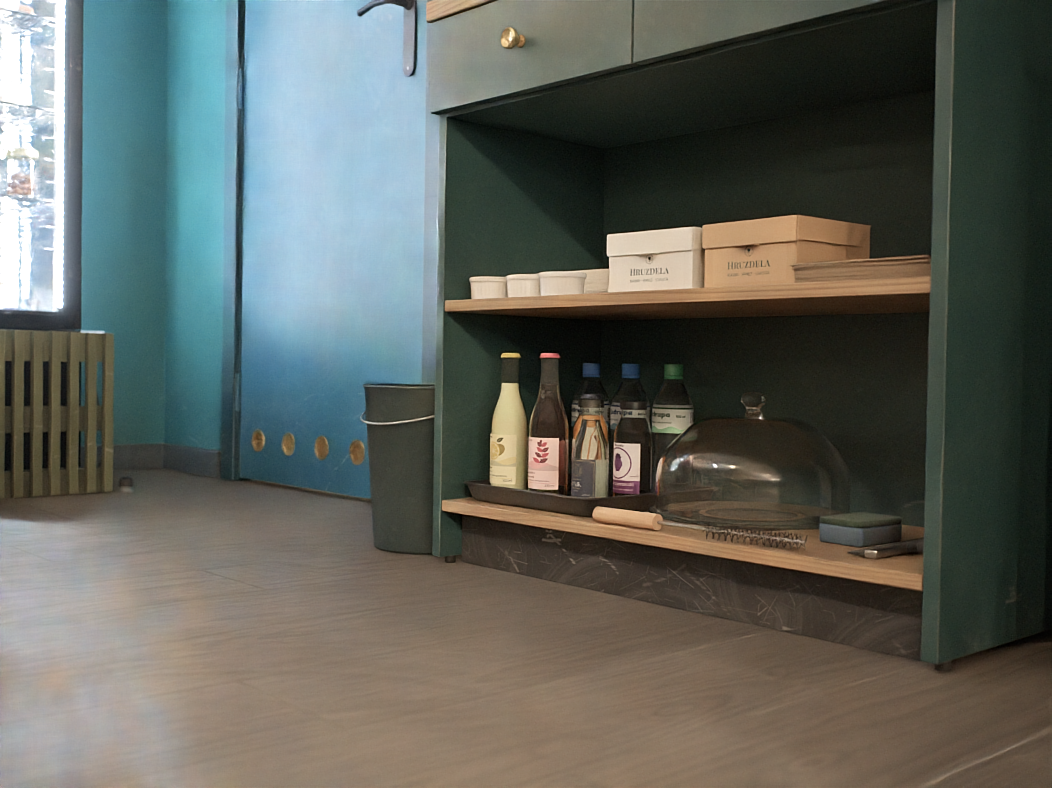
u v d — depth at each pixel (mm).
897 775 932
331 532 2219
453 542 1896
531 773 922
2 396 2635
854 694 1164
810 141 1778
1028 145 1342
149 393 3454
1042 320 1379
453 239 1878
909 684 1205
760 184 1847
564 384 2052
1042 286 1376
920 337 1644
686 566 1553
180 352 3405
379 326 2658
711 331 1922
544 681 1193
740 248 1495
